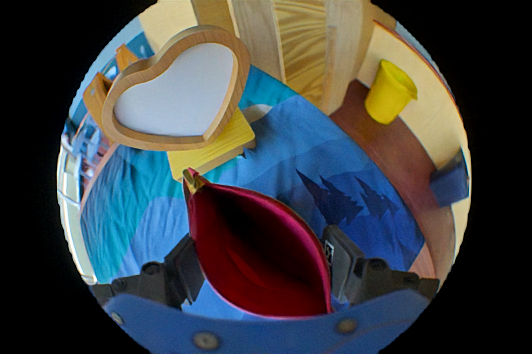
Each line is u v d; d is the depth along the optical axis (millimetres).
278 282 111
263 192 185
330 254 79
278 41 457
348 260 59
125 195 196
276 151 199
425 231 1022
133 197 194
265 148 201
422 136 1241
